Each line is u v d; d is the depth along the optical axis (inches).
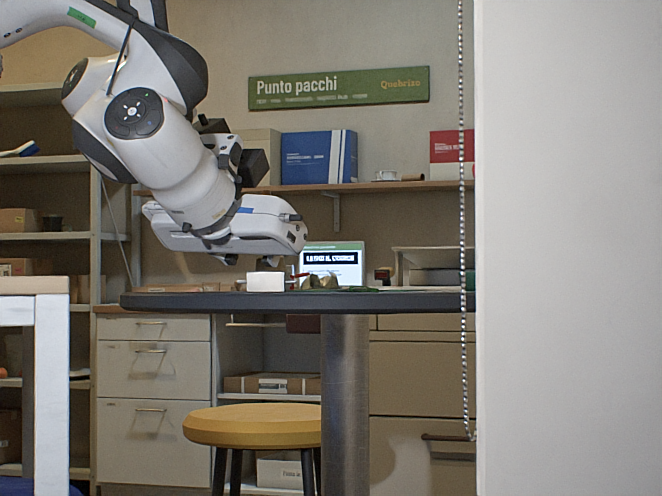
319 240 219.40
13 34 54.96
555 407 30.47
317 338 217.52
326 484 65.56
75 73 64.55
